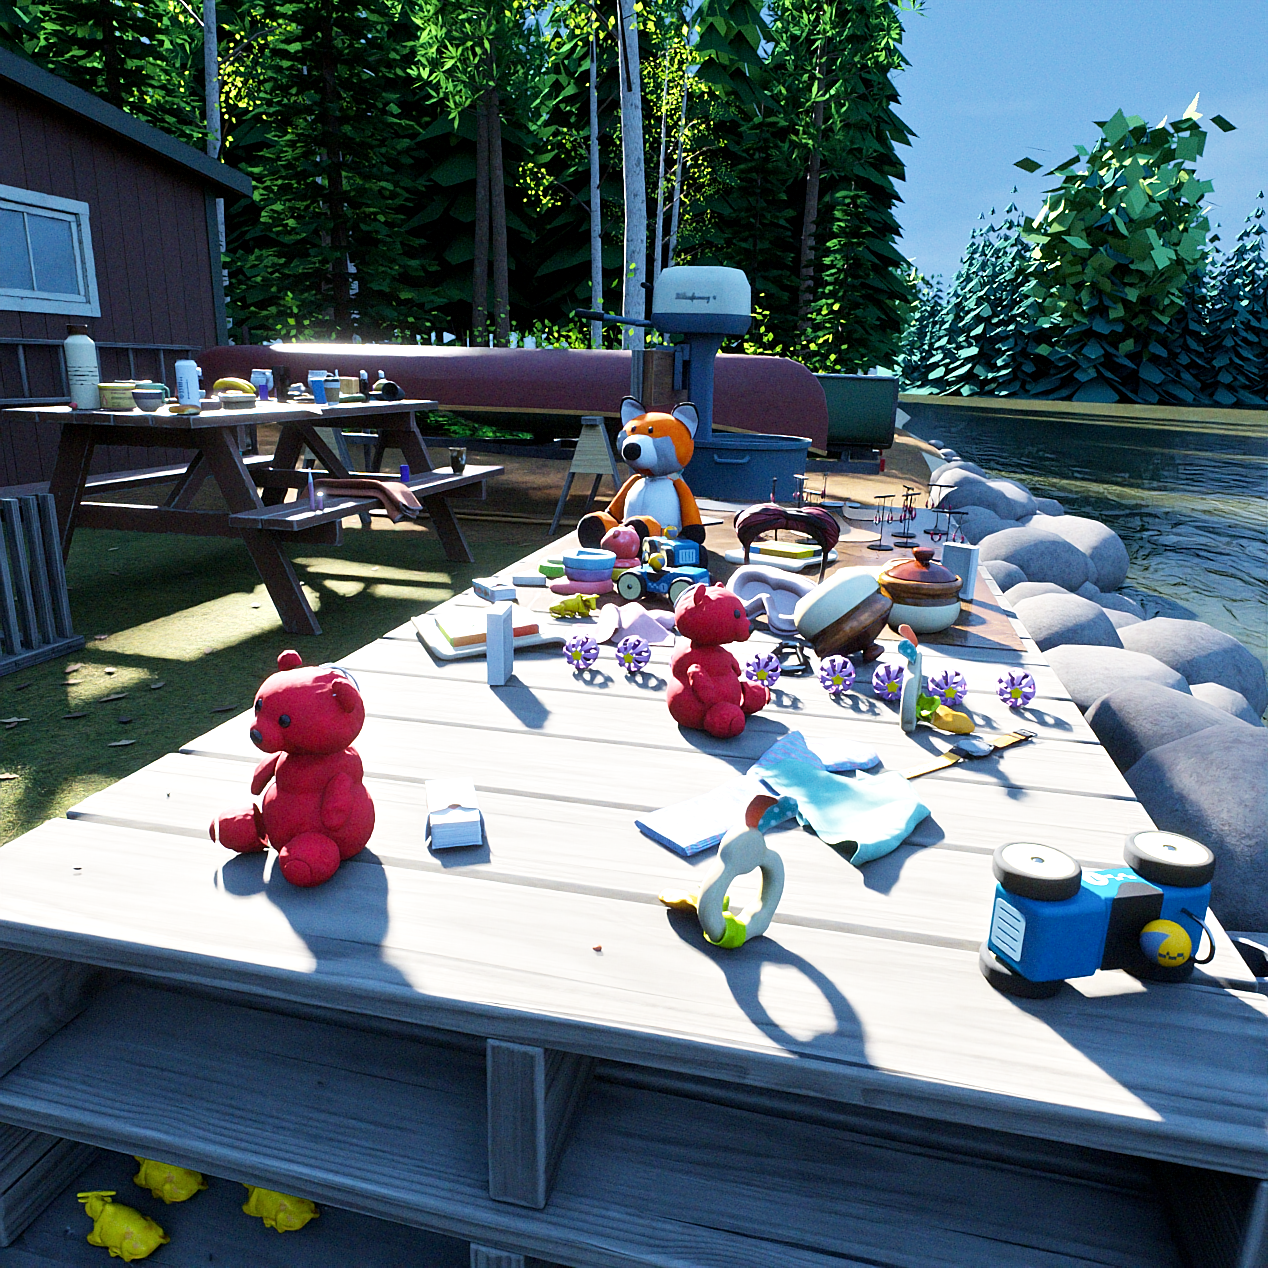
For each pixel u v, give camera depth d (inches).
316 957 24.37
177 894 27.08
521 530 215.51
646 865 29.22
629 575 61.31
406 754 37.08
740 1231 23.64
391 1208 24.57
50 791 81.09
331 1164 25.32
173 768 35.32
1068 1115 19.99
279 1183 25.37
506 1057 22.97
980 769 37.00
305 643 125.32
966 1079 20.68
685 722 39.79
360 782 29.41
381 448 249.64
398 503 134.18
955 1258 23.05
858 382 228.84
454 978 23.67
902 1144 26.43
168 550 183.57
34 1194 29.99
